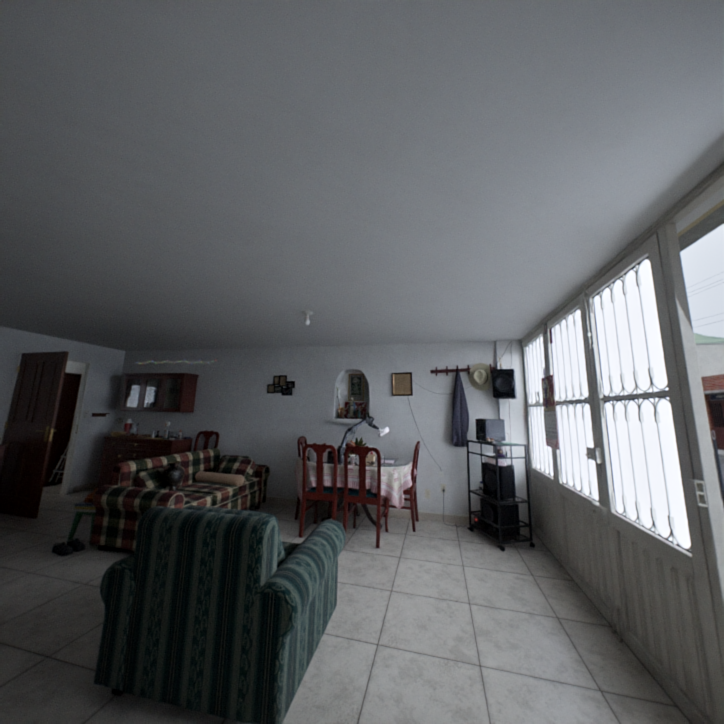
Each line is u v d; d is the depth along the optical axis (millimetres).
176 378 4871
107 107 1014
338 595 2271
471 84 915
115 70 901
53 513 3818
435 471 3993
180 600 1400
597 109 980
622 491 1874
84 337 4502
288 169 1256
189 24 788
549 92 932
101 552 2840
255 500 4042
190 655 1351
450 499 3895
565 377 2688
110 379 5305
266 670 1272
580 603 2248
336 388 4584
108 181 1349
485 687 1536
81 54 862
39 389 3967
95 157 1220
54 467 5157
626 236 1660
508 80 901
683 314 1402
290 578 1403
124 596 1452
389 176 1280
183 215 1575
